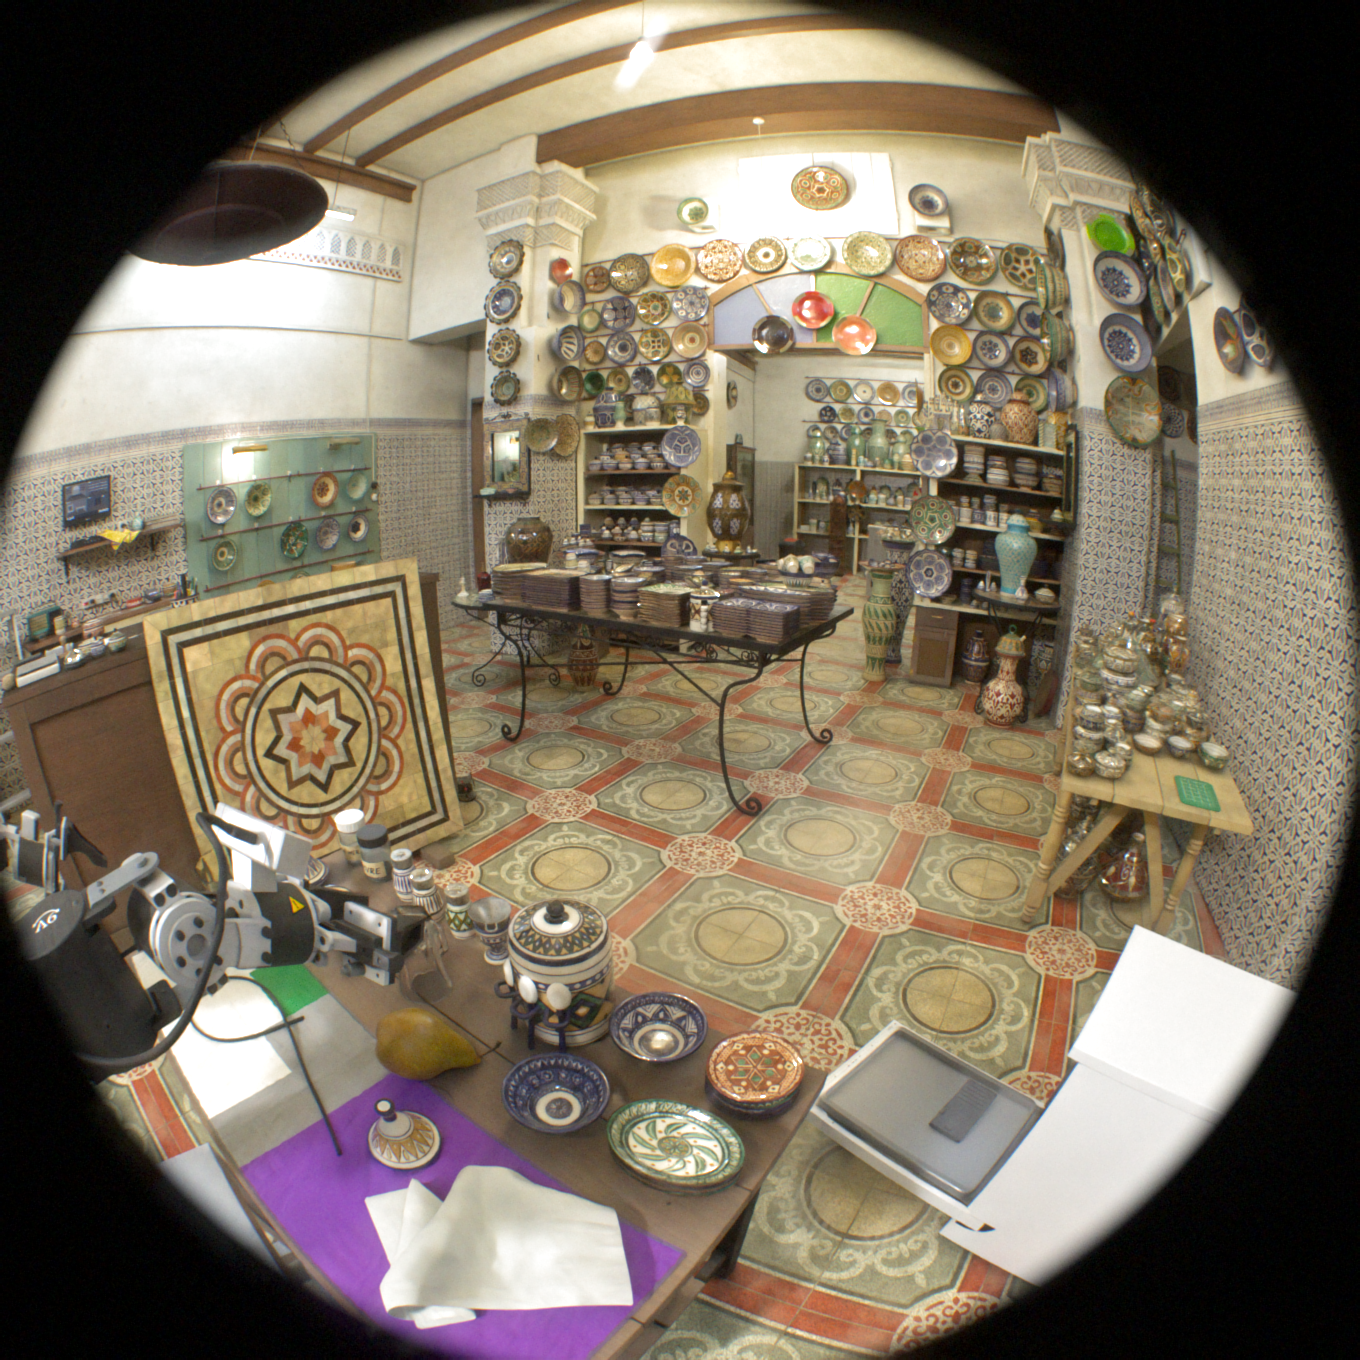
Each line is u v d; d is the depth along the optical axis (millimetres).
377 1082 498
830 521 8472
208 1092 414
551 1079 516
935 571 3749
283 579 3788
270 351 3196
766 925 1835
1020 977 1486
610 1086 533
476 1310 273
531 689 3946
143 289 2055
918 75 2166
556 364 4135
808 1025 1429
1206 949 1364
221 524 3203
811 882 2041
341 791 1858
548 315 3930
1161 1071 486
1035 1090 1089
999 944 1641
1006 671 3246
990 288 3297
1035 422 3278
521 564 3128
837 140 3258
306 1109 439
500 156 3466
